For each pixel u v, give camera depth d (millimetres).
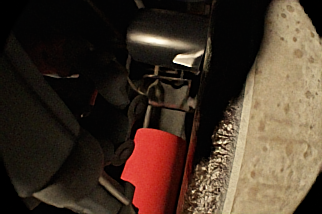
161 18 198
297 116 66
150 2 2075
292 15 71
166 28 194
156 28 198
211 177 73
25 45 141
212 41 91
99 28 2103
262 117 70
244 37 76
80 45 56
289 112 67
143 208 148
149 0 2037
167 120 1702
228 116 74
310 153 62
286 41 71
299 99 67
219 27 87
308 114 65
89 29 2153
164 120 1709
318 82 65
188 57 199
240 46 77
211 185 73
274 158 66
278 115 68
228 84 77
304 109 66
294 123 66
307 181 61
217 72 82
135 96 56
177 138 189
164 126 1701
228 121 74
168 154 177
